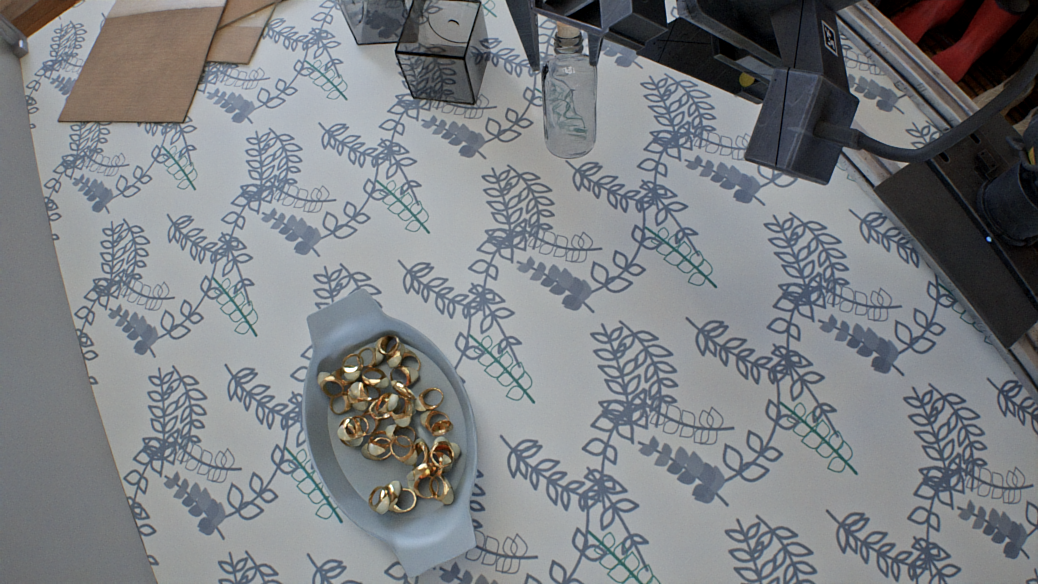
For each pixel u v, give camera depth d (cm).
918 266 50.8
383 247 57.5
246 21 69.8
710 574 44.6
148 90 68.1
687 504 46.6
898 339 48.9
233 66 68.0
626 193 56.5
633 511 47.0
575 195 57.0
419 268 56.3
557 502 47.9
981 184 47.9
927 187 49.4
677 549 45.6
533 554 46.7
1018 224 43.7
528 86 61.9
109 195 63.9
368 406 51.7
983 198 46.7
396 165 60.5
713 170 56.3
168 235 61.0
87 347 57.7
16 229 56.8
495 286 54.8
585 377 51.0
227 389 54.4
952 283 48.8
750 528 45.4
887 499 44.7
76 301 59.7
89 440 51.3
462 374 52.3
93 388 56.0
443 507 47.8
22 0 183.4
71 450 48.2
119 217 62.6
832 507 45.1
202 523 50.4
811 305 50.8
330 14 68.9
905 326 49.2
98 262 61.0
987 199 46.3
